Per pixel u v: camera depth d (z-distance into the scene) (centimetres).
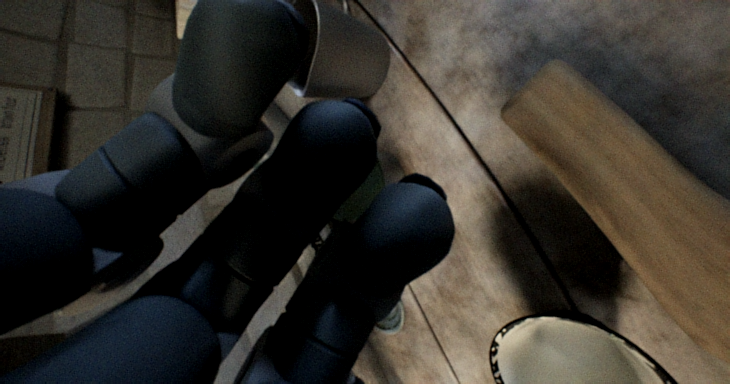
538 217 16.5
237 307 5.4
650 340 12.0
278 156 5.1
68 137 38.2
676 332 11.1
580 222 14.4
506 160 17.6
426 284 26.0
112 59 51.1
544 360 16.1
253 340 41.6
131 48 56.4
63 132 38.0
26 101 35.1
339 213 21.9
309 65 25.5
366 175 5.4
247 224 5.5
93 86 45.3
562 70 9.6
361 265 5.2
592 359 14.1
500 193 18.5
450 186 21.7
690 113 9.6
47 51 42.8
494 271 19.8
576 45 12.7
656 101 10.4
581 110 9.3
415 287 27.3
